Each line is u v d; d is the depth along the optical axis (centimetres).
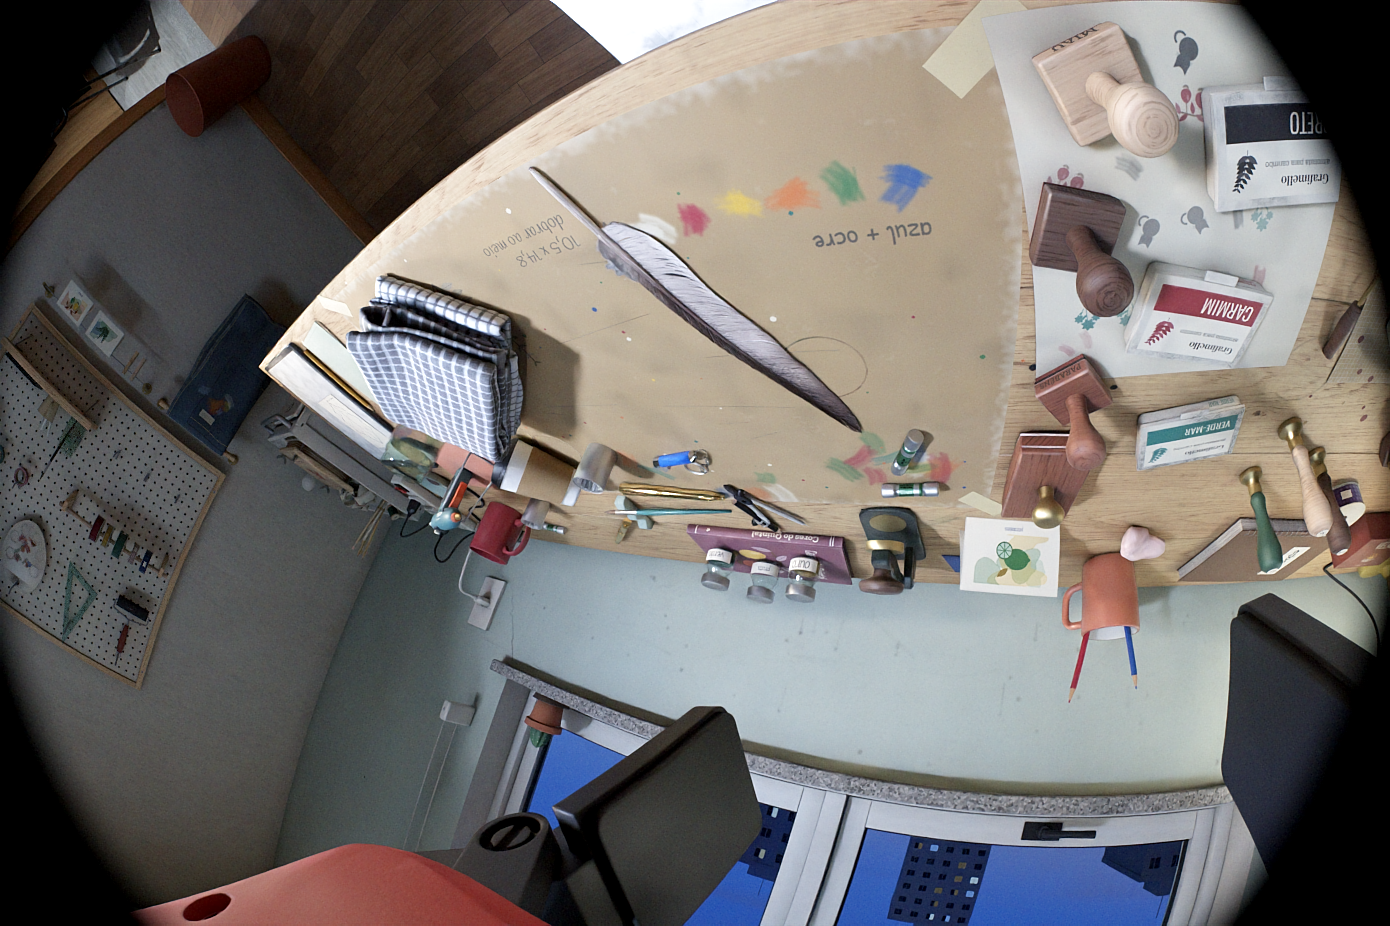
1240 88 5.4
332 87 79.1
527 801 76.6
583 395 42.9
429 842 67.5
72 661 41.3
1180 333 15.9
